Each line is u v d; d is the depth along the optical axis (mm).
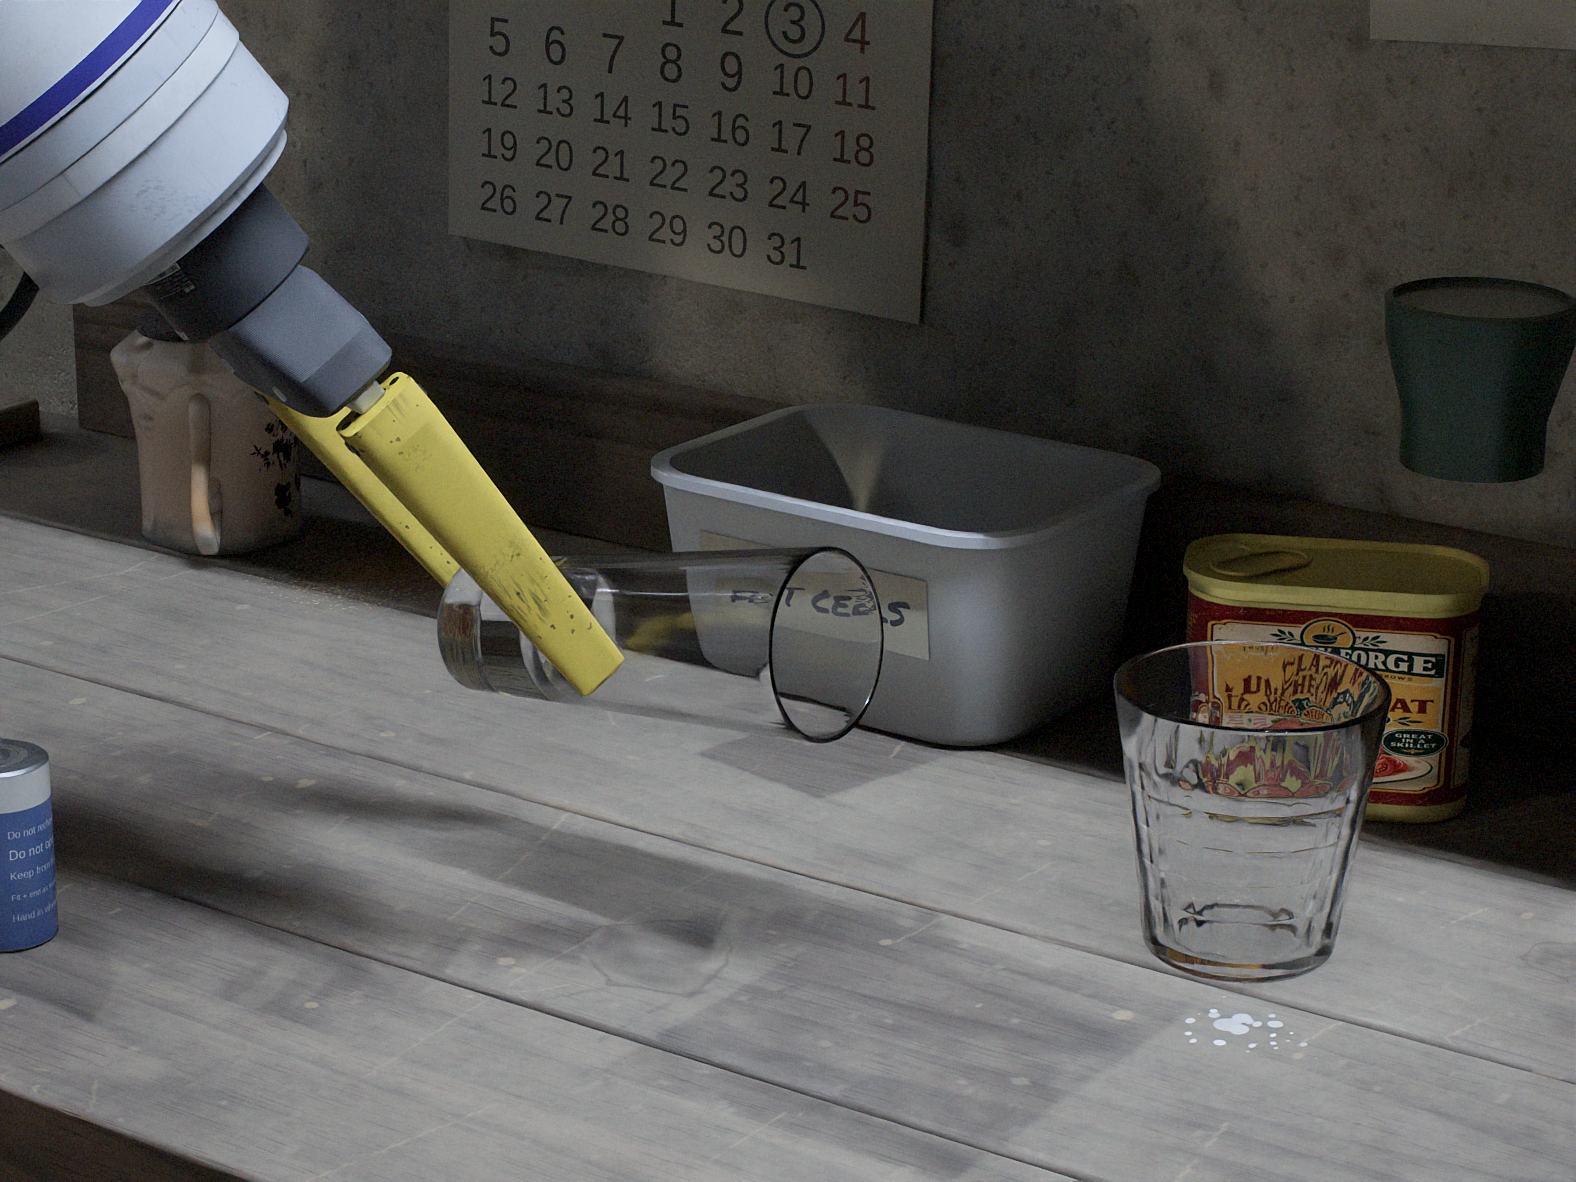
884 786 1277
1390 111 1302
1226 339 1368
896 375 1465
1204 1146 1010
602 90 1515
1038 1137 1017
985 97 1406
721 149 1485
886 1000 1106
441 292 1603
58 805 1270
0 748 1146
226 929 1164
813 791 1273
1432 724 1222
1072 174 1390
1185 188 1362
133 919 1173
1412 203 1306
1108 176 1381
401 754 1313
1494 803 1253
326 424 1179
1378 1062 1059
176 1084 1057
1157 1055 1066
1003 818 1246
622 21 1499
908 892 1186
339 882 1200
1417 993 1105
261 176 1075
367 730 1338
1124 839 1227
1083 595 1319
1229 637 1229
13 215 1063
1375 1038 1075
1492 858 1206
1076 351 1410
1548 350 1175
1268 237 1346
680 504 1350
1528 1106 1030
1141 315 1388
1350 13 1302
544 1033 1087
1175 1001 1102
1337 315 1336
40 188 1052
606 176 1525
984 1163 1003
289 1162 1009
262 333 1081
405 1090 1051
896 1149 1011
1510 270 1289
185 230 1060
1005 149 1406
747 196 1483
